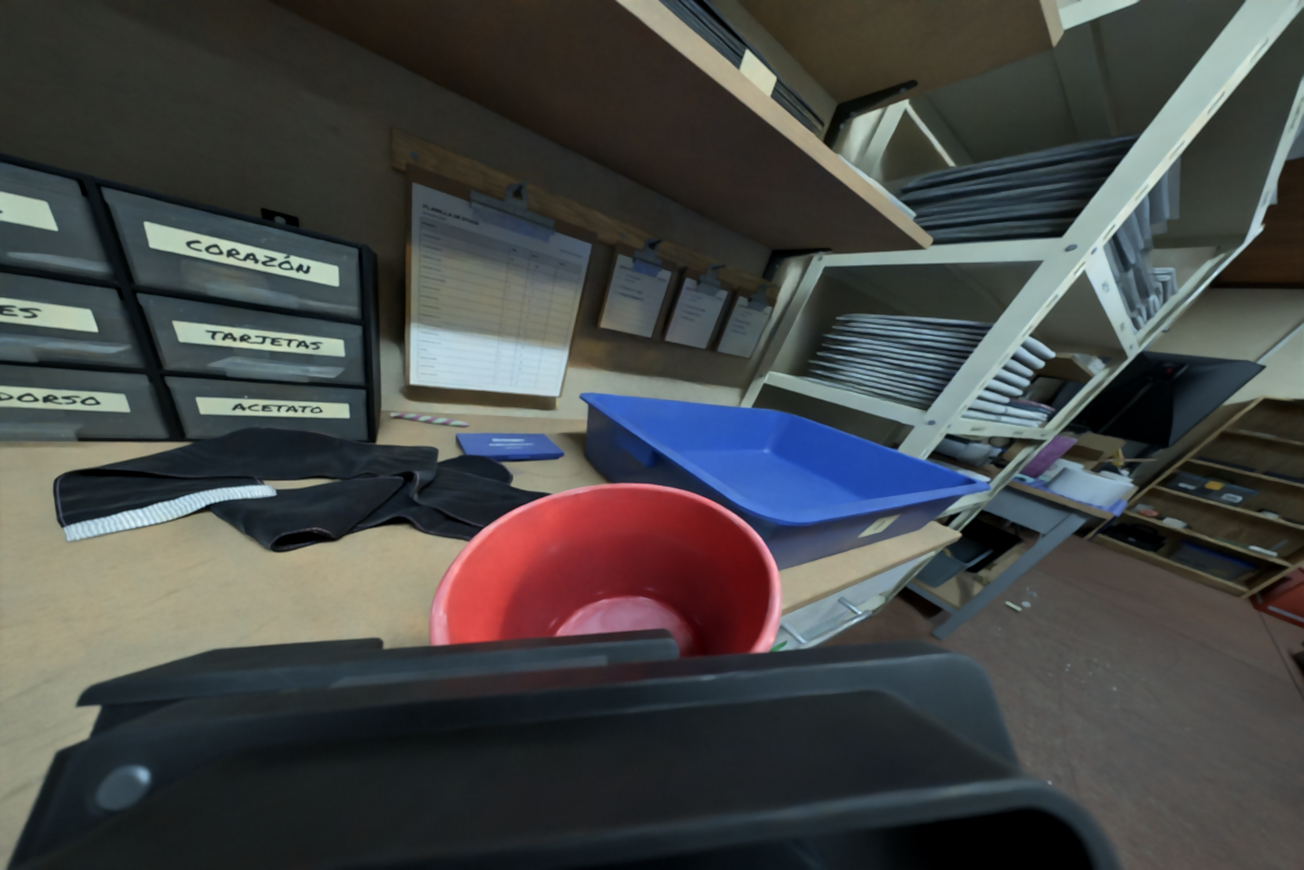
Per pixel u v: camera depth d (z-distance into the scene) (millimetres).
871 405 638
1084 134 625
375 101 364
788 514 233
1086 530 3291
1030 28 408
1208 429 2798
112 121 304
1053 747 1055
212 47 306
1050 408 980
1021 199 521
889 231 491
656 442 326
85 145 305
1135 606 2056
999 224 532
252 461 313
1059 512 1158
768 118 318
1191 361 1908
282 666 56
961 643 1420
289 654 62
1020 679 1296
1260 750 1212
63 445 286
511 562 142
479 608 120
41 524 212
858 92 553
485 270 469
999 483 1158
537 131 428
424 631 198
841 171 383
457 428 500
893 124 607
